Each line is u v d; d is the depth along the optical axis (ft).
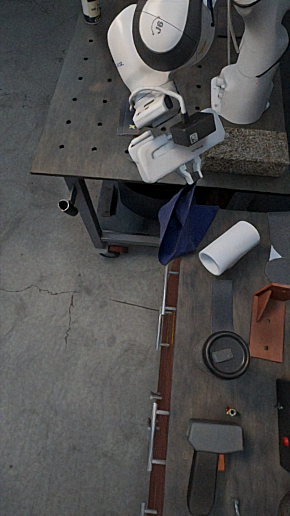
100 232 4.533
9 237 5.660
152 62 1.334
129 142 2.774
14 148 6.451
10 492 4.179
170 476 1.815
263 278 2.281
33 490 4.189
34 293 5.255
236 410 1.948
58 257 5.505
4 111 6.856
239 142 2.506
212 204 4.761
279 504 1.751
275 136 2.529
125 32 1.505
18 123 6.716
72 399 4.626
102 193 4.864
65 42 7.748
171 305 3.309
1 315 5.112
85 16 3.371
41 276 5.370
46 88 7.123
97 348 4.908
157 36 1.222
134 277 5.357
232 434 1.781
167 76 1.612
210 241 2.397
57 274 5.383
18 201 5.953
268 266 2.299
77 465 4.301
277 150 2.474
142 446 4.388
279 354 2.056
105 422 4.507
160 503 2.284
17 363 4.823
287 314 2.179
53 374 4.761
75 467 4.292
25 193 6.022
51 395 4.647
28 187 6.075
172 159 1.820
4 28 7.989
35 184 6.101
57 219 5.797
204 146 1.875
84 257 5.502
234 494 1.779
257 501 1.765
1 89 7.122
